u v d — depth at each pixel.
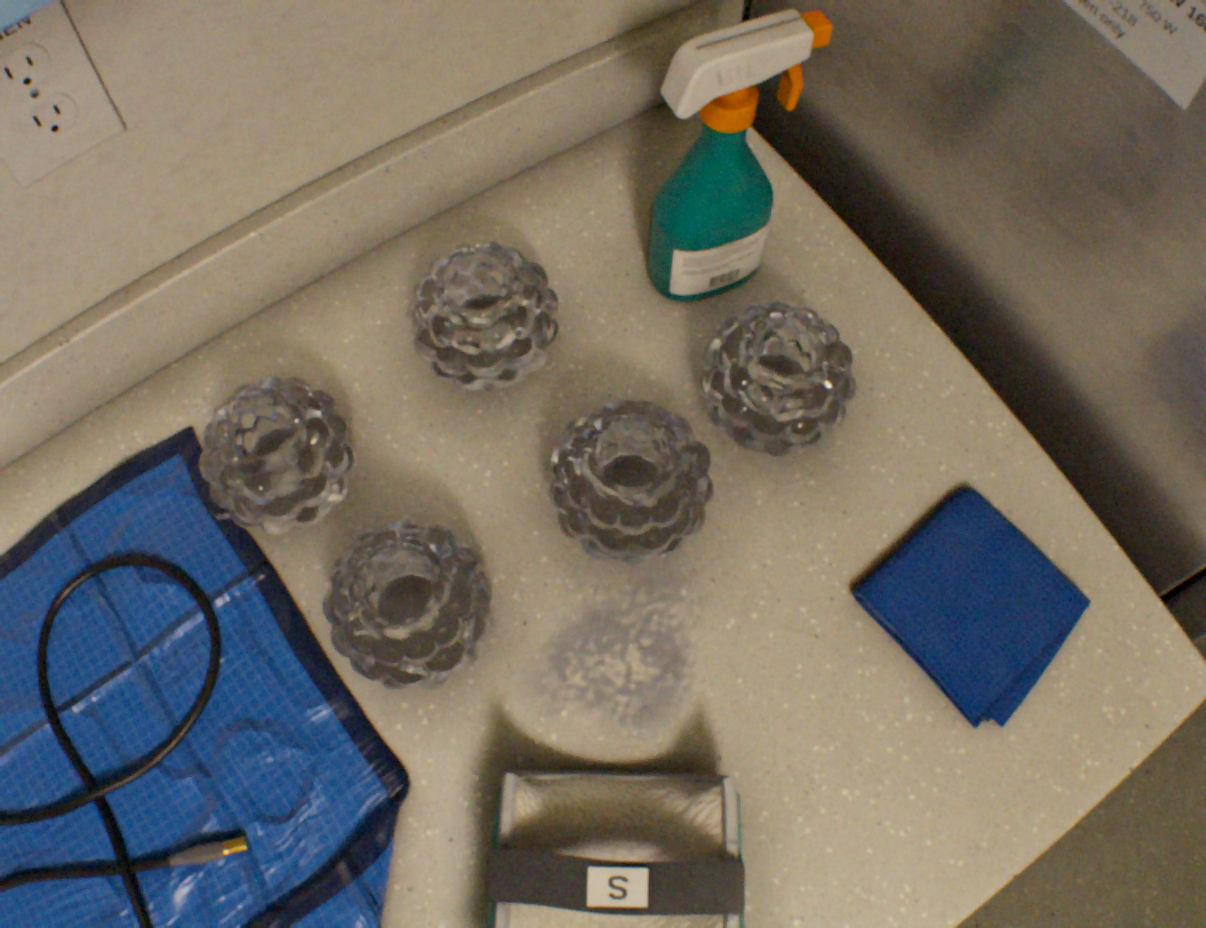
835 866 0.559
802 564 0.634
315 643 0.608
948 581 0.616
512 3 0.632
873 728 0.591
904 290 0.716
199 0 0.492
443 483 0.657
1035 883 1.368
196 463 0.662
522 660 0.611
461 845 0.566
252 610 0.621
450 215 0.744
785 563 0.634
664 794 0.551
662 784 0.559
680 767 0.584
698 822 0.525
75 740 0.586
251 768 0.581
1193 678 0.597
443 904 0.552
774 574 0.631
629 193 0.751
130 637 0.613
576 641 0.615
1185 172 0.466
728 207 0.625
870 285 0.718
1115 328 0.581
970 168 0.626
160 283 0.629
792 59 0.533
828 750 0.587
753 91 0.556
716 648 0.613
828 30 0.527
